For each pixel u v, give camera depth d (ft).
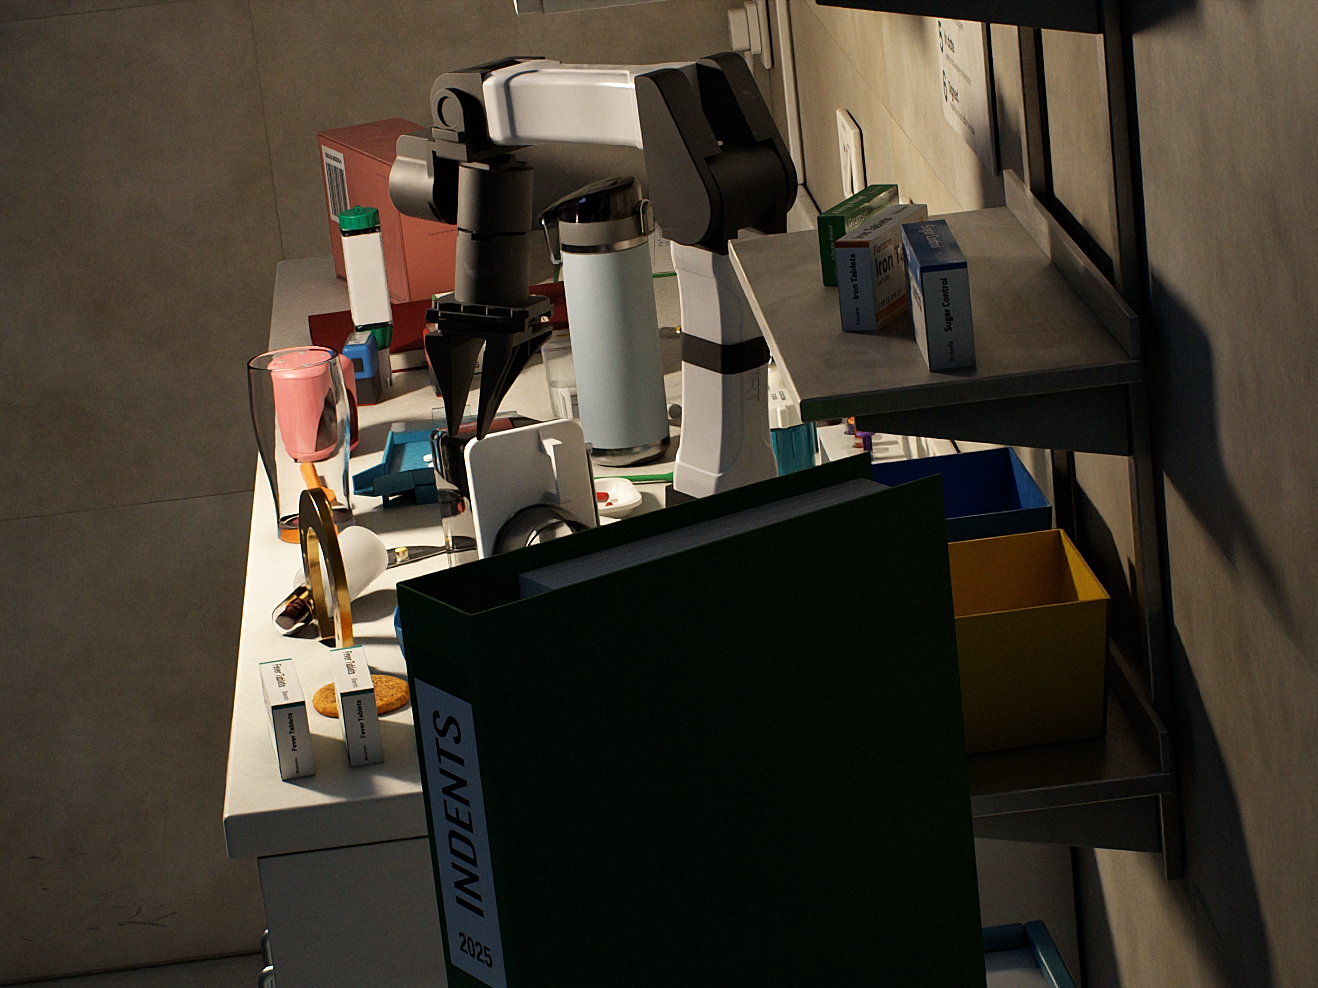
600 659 6.121
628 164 15.072
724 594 6.238
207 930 15.812
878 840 6.513
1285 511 6.226
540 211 15.097
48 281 15.028
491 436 10.007
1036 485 8.246
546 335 9.841
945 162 9.966
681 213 8.974
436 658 6.106
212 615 15.447
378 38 14.865
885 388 7.111
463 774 6.122
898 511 6.412
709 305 9.088
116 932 15.785
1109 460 7.923
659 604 6.168
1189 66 6.571
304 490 9.875
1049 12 7.119
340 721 9.306
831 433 10.717
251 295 15.103
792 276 8.066
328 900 8.991
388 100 14.933
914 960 6.606
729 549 6.228
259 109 14.906
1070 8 7.120
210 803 15.663
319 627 10.040
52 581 15.359
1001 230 8.274
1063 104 7.955
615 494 11.082
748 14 14.720
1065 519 8.460
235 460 15.279
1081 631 7.478
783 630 6.319
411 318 13.231
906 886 6.566
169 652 15.476
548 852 6.130
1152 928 8.111
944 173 10.013
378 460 11.782
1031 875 9.106
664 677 6.199
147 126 14.892
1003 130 8.858
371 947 9.031
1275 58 5.889
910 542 6.438
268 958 10.373
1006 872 9.099
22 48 14.775
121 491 15.280
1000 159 8.963
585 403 11.387
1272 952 6.802
